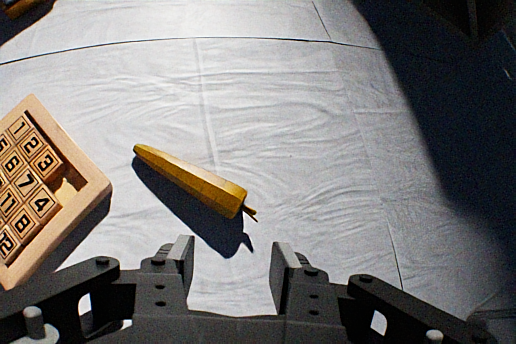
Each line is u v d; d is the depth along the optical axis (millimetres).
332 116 390
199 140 335
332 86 405
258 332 72
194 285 290
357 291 101
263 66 387
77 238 273
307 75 401
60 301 73
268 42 401
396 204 376
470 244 395
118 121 318
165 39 390
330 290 85
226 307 292
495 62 604
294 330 59
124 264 279
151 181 309
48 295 70
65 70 318
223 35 386
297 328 60
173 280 82
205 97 353
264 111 366
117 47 342
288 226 332
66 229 258
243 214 324
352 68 428
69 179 281
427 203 392
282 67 394
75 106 310
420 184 398
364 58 443
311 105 387
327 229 342
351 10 479
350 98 406
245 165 340
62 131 280
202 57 368
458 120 468
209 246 305
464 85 511
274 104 373
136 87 335
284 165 352
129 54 344
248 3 420
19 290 67
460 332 68
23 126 267
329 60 419
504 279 399
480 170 448
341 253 338
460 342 63
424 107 449
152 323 56
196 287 290
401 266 351
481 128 485
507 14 453
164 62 353
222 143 341
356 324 102
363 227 355
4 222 237
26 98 277
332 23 451
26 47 311
